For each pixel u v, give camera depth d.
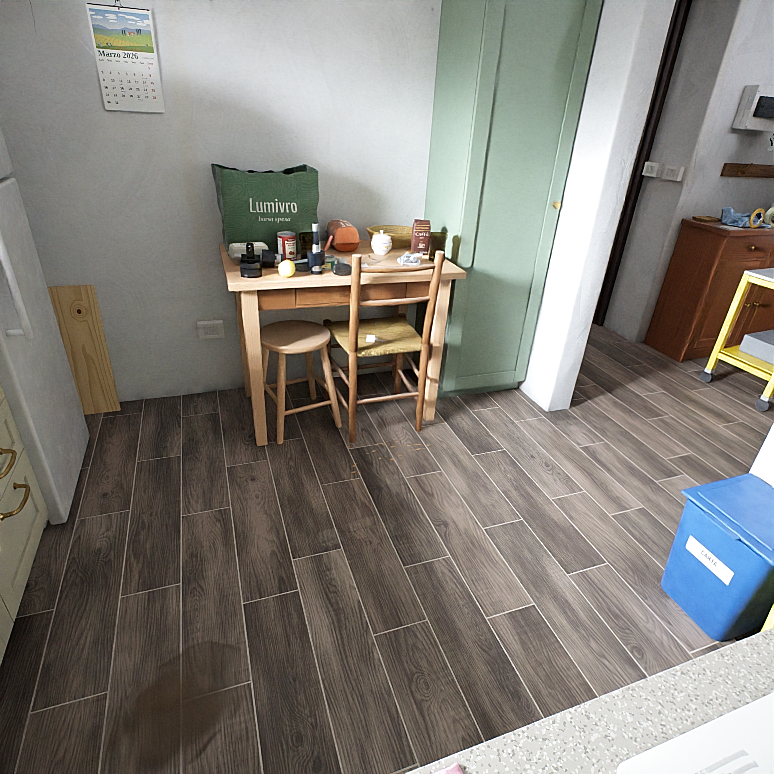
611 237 2.247
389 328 2.347
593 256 2.262
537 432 2.474
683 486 2.170
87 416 2.364
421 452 2.273
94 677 1.319
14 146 1.884
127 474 2.025
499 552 1.783
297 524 1.842
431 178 2.437
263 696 1.304
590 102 2.099
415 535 1.829
